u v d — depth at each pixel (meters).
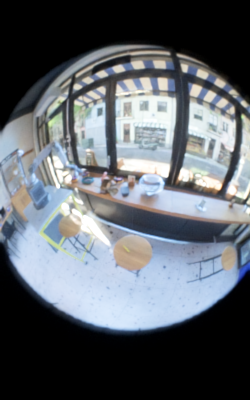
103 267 0.925
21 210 0.924
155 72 0.263
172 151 0.654
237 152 0.348
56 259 0.786
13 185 0.753
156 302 0.410
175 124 0.524
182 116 0.458
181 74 0.188
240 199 0.502
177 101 0.396
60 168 1.340
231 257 0.265
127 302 0.443
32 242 0.770
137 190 0.767
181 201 0.650
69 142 0.919
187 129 0.501
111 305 0.363
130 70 0.282
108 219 1.600
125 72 0.305
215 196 0.682
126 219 1.398
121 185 0.827
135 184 0.844
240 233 0.651
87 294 0.451
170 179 0.782
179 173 0.720
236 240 0.704
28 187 0.406
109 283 0.710
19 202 0.877
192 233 1.095
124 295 0.554
